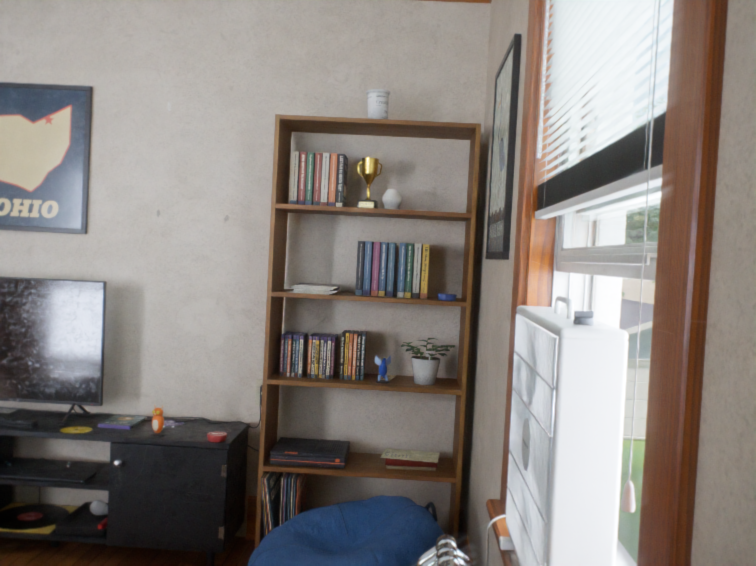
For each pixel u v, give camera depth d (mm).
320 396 3296
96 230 3311
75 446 3345
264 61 3259
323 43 3247
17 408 3271
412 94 3240
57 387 3130
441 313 3264
